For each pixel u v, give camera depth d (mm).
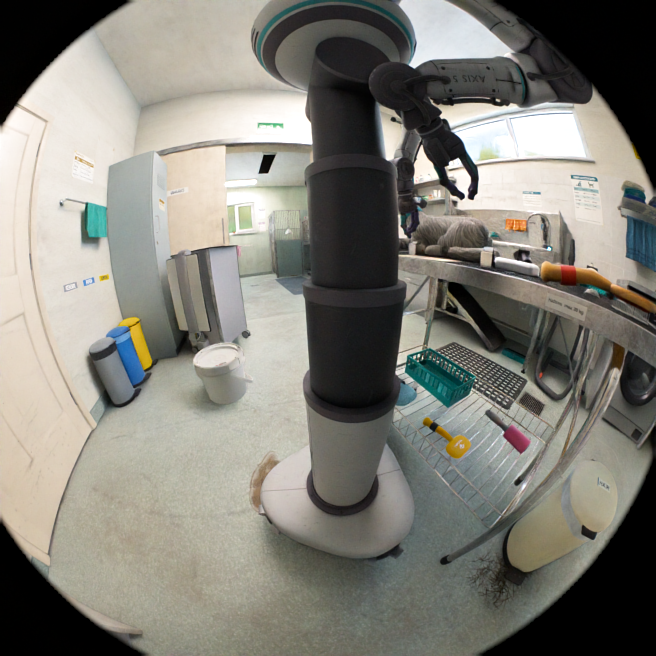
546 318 1084
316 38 87
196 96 1172
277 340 1903
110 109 517
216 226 1824
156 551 283
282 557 378
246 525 480
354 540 287
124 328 1109
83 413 662
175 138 1333
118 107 599
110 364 895
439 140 151
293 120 1668
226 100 1326
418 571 269
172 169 1438
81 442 561
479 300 1898
